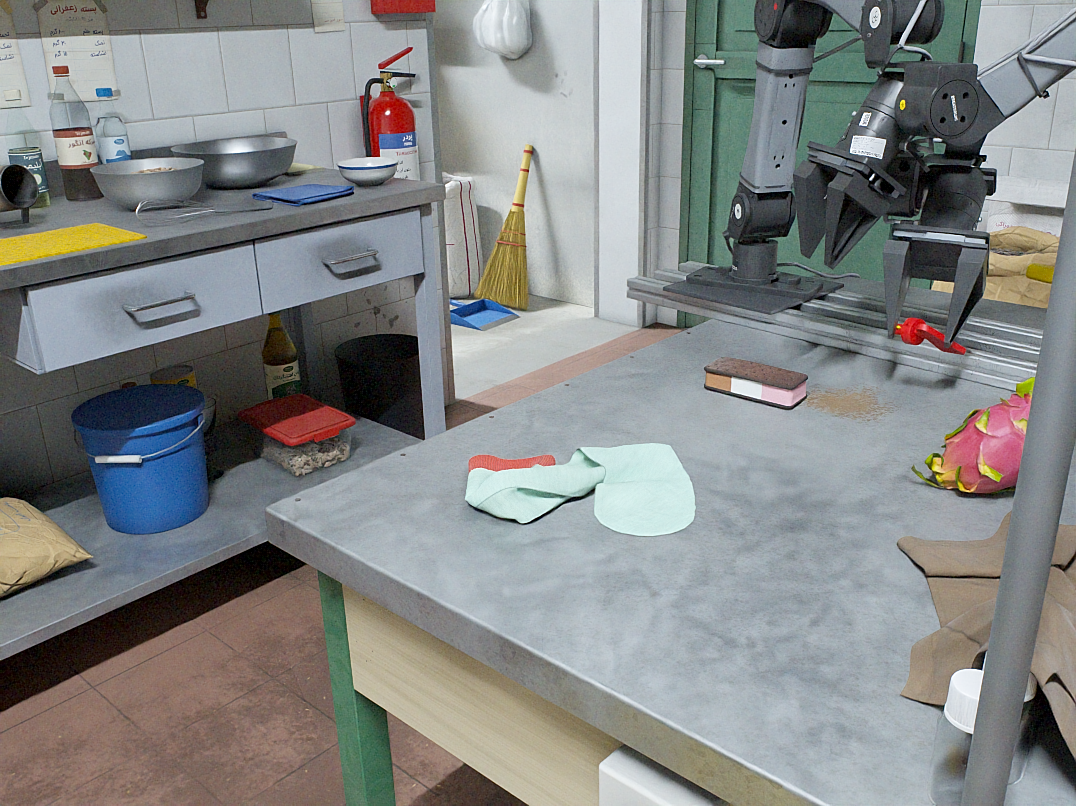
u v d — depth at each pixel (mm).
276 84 2548
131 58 2259
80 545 1976
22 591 1910
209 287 1867
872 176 1033
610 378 1214
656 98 3747
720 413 1102
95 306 1713
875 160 1050
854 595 759
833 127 3354
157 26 2286
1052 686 554
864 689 656
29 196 1868
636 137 3779
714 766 613
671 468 963
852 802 564
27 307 1649
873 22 1033
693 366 1247
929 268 1119
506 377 3530
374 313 2966
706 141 3692
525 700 778
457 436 1060
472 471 946
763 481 943
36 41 2103
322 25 2603
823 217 1115
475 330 4054
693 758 623
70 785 1701
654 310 4072
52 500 2269
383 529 874
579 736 745
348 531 872
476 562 818
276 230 1930
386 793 1041
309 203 2041
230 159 2141
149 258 1751
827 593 763
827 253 1084
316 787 1683
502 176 4452
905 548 810
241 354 2659
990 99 1063
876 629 718
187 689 1936
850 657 688
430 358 2362
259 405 2487
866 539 838
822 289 1430
